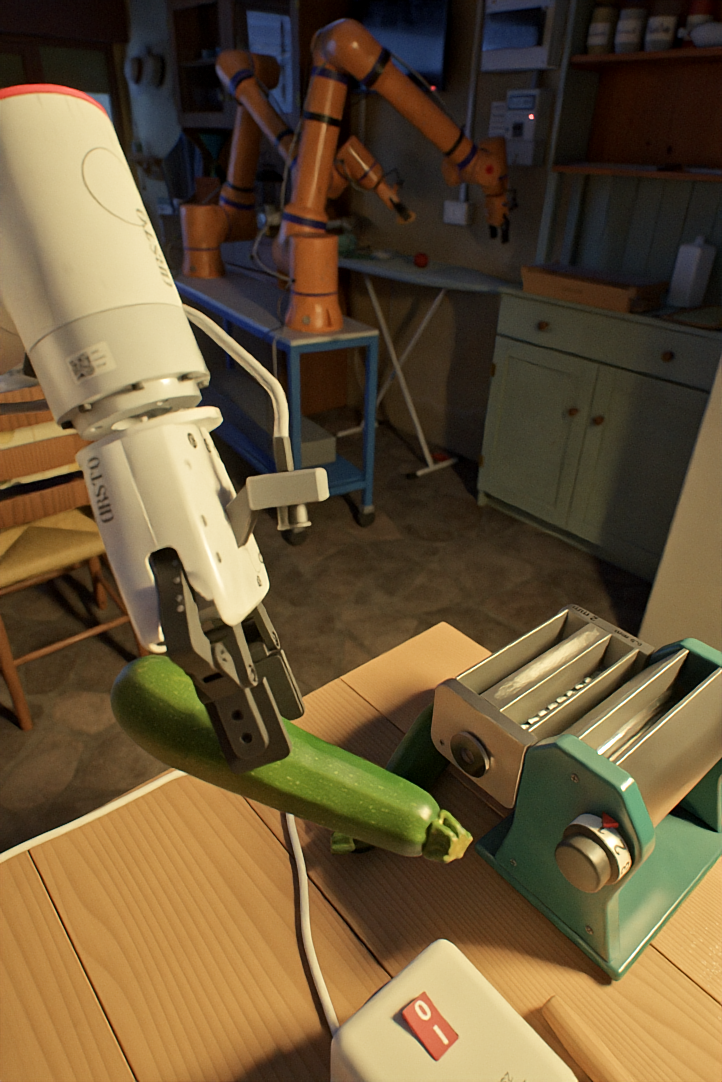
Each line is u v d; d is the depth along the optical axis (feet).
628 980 1.647
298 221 7.511
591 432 7.671
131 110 15.558
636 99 7.272
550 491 8.402
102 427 1.101
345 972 1.644
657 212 7.455
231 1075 1.458
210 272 10.077
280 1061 1.483
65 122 1.011
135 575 1.005
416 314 10.754
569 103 7.346
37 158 0.990
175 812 2.016
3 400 4.415
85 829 1.959
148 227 1.105
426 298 10.491
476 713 1.734
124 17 14.480
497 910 1.787
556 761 1.538
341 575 7.877
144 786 2.072
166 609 0.975
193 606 0.996
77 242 1.002
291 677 1.267
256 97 8.472
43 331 1.021
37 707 5.959
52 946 1.677
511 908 1.793
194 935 1.710
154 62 13.486
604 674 1.855
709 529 5.742
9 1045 1.494
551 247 7.996
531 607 7.440
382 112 10.012
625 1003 1.602
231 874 1.853
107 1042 1.505
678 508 5.897
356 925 1.743
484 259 9.446
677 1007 1.598
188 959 1.660
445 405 10.891
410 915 1.769
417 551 8.381
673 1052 1.519
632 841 1.436
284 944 1.697
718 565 5.780
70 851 1.898
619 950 1.651
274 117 8.432
